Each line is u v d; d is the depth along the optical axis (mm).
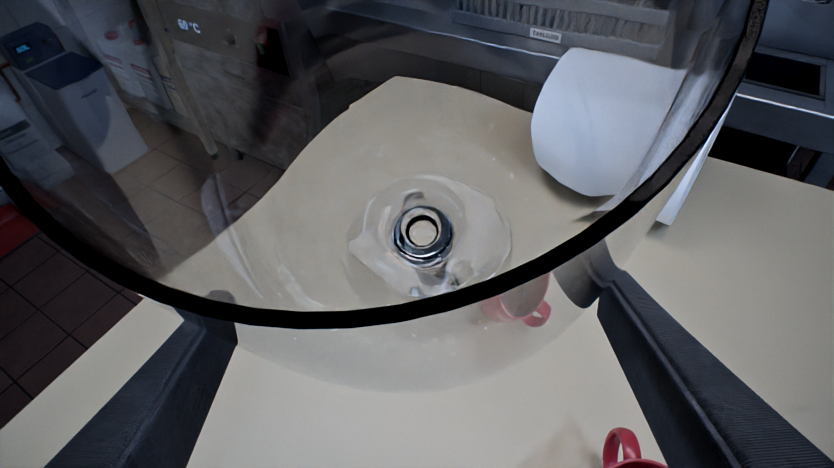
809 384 509
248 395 540
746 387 64
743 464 54
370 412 519
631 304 83
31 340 1659
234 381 552
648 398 75
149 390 72
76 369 573
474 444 490
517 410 511
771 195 705
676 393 66
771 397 502
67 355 1611
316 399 532
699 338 555
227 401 536
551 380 532
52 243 1981
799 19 960
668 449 69
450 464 478
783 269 614
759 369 524
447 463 479
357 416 517
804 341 543
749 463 53
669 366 69
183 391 77
